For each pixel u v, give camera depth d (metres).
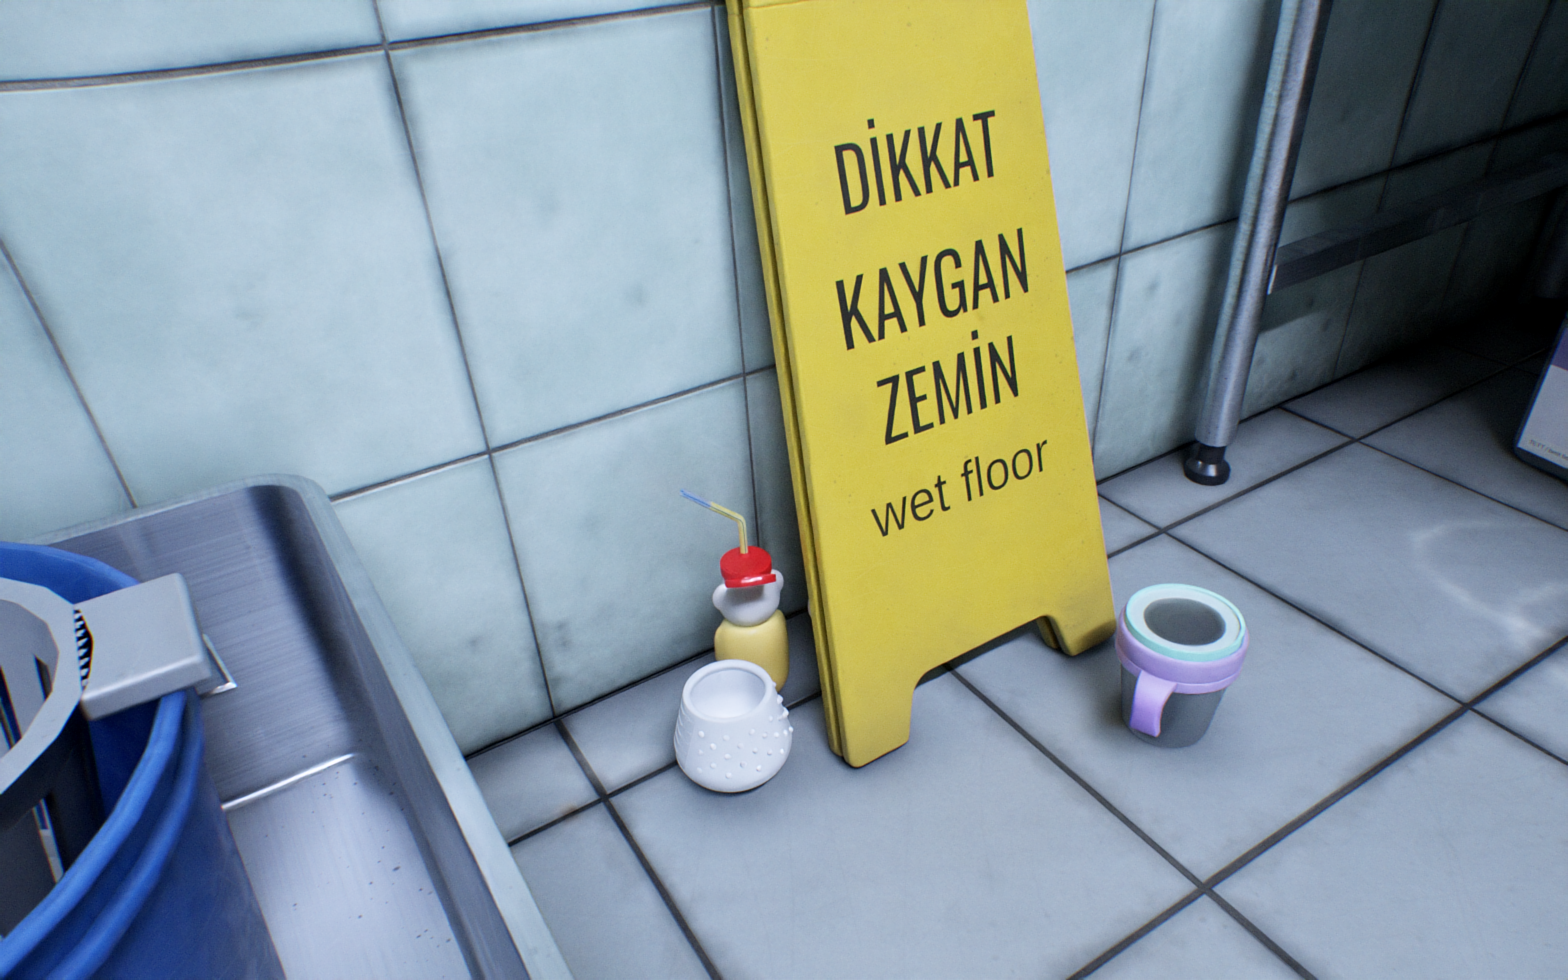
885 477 0.737
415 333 0.650
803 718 0.843
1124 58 0.860
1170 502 1.080
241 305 0.591
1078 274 0.949
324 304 0.614
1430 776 0.771
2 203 0.517
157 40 0.519
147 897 0.323
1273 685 0.855
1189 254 1.021
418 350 0.656
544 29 0.611
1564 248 1.308
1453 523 1.029
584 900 0.712
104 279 0.552
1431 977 0.644
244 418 0.620
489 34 0.597
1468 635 0.895
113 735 0.476
